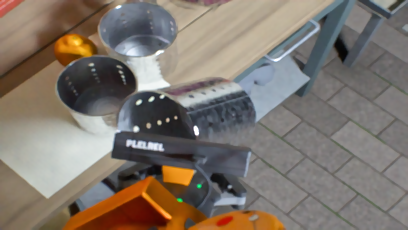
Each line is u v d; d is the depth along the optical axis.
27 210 0.963
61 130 1.017
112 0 1.121
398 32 2.092
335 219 1.833
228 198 0.622
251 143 1.929
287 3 1.117
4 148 1.004
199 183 0.618
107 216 0.496
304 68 1.792
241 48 1.080
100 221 0.499
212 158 0.562
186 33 1.092
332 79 2.019
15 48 1.079
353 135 1.940
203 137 0.689
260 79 1.752
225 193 0.631
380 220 1.832
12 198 0.971
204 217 0.530
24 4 1.116
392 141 1.933
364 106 1.981
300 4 1.117
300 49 2.064
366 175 1.888
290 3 1.117
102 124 0.942
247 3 1.117
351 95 1.996
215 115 0.707
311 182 1.879
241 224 0.401
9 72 1.067
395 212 1.842
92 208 0.527
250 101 0.765
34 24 1.099
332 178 1.884
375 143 1.930
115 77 1.016
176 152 0.565
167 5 1.115
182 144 0.563
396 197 1.860
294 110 1.975
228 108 0.729
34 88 1.047
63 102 0.939
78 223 0.510
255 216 0.401
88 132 1.010
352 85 2.010
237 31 1.094
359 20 2.109
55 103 1.036
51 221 1.526
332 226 1.825
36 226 0.963
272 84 1.814
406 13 2.122
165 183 0.580
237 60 1.070
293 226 1.824
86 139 1.010
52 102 1.037
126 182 0.633
